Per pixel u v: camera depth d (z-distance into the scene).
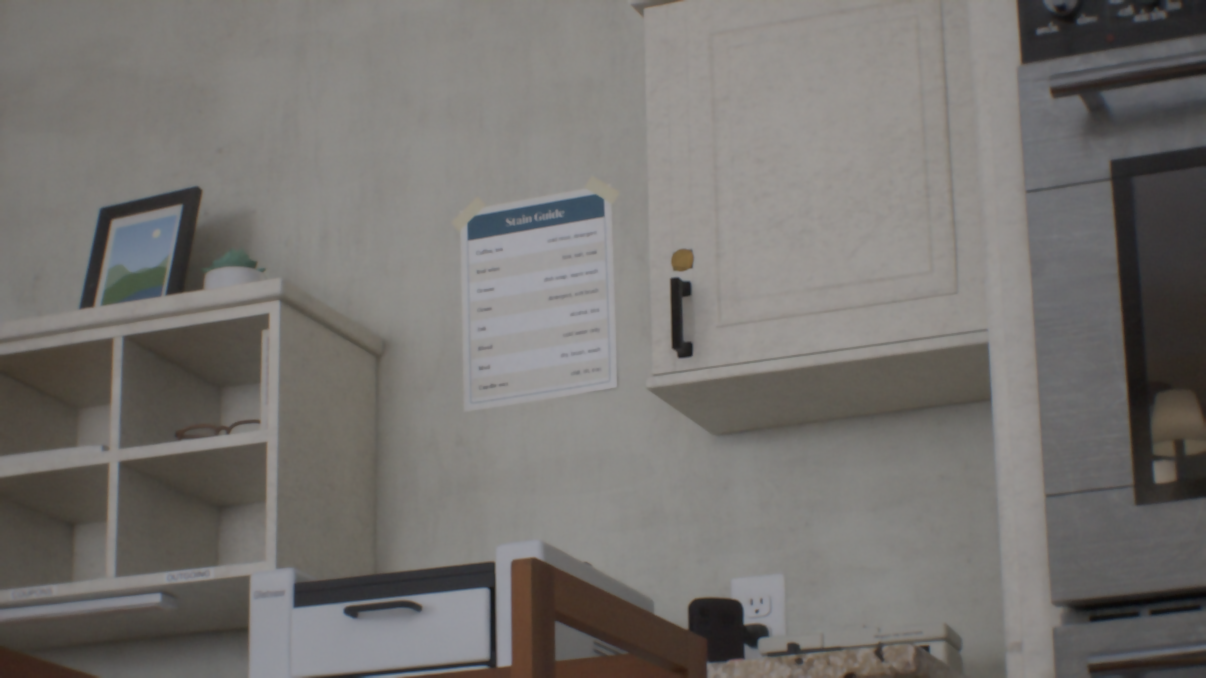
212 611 3.764
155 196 3.962
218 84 4.127
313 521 3.666
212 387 3.946
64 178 4.189
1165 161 2.837
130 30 4.216
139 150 4.150
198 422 3.898
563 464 3.749
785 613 3.572
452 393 3.841
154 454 3.674
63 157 4.201
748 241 3.480
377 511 3.836
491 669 2.706
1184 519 2.732
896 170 3.430
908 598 3.518
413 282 3.911
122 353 3.738
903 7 3.490
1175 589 2.717
